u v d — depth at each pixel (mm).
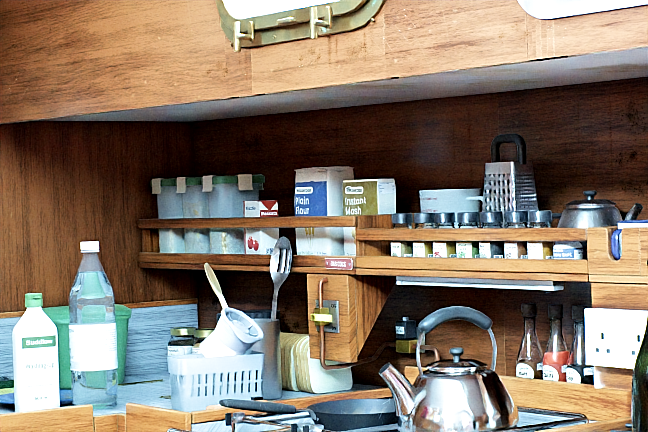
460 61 2237
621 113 2735
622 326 2399
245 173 3561
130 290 3598
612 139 2753
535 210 2831
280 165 3467
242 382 2952
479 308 3033
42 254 3469
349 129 3294
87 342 2986
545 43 2102
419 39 2306
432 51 2284
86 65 3030
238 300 3595
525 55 2133
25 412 2842
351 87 2721
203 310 3696
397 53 2347
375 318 3027
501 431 2479
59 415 2878
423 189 3137
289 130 3440
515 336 2964
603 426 2493
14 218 3430
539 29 2110
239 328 2951
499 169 2821
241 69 2672
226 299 3629
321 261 3052
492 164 2836
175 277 3669
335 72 2469
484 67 2235
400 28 2339
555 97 2859
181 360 2907
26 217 3447
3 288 3414
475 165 3029
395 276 3057
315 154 3378
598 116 2778
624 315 2399
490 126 2996
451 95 3030
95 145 3548
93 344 2986
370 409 2837
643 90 2693
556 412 2645
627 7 1986
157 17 2850
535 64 2353
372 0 2380
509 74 2537
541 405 2751
